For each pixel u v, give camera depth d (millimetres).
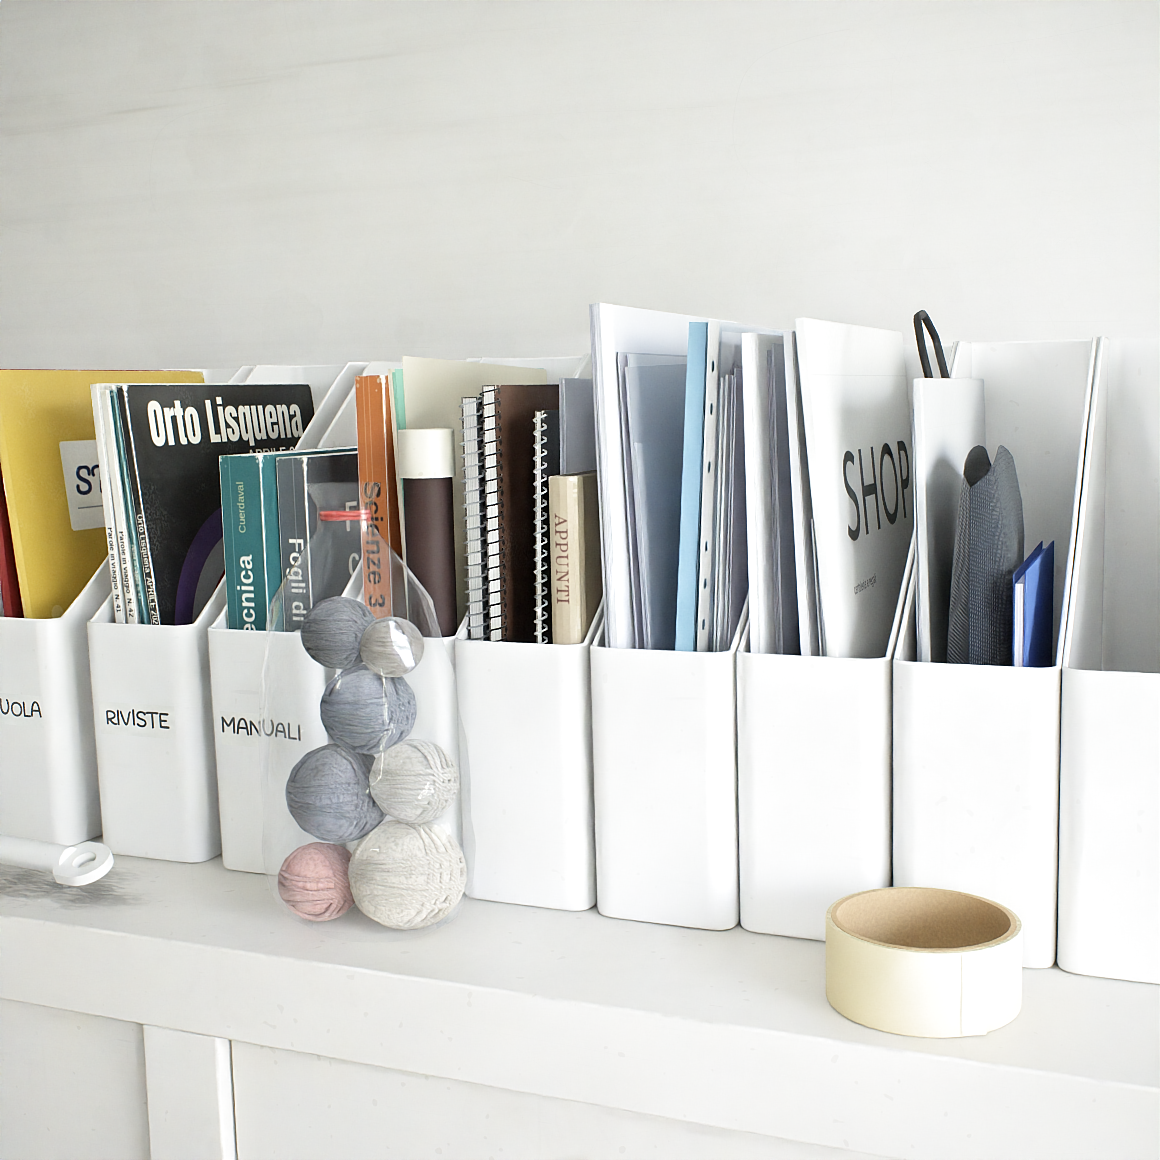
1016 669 682
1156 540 884
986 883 702
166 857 895
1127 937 679
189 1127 776
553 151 1149
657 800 760
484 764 799
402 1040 716
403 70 1190
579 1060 679
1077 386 891
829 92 1062
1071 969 692
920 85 1037
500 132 1164
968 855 703
